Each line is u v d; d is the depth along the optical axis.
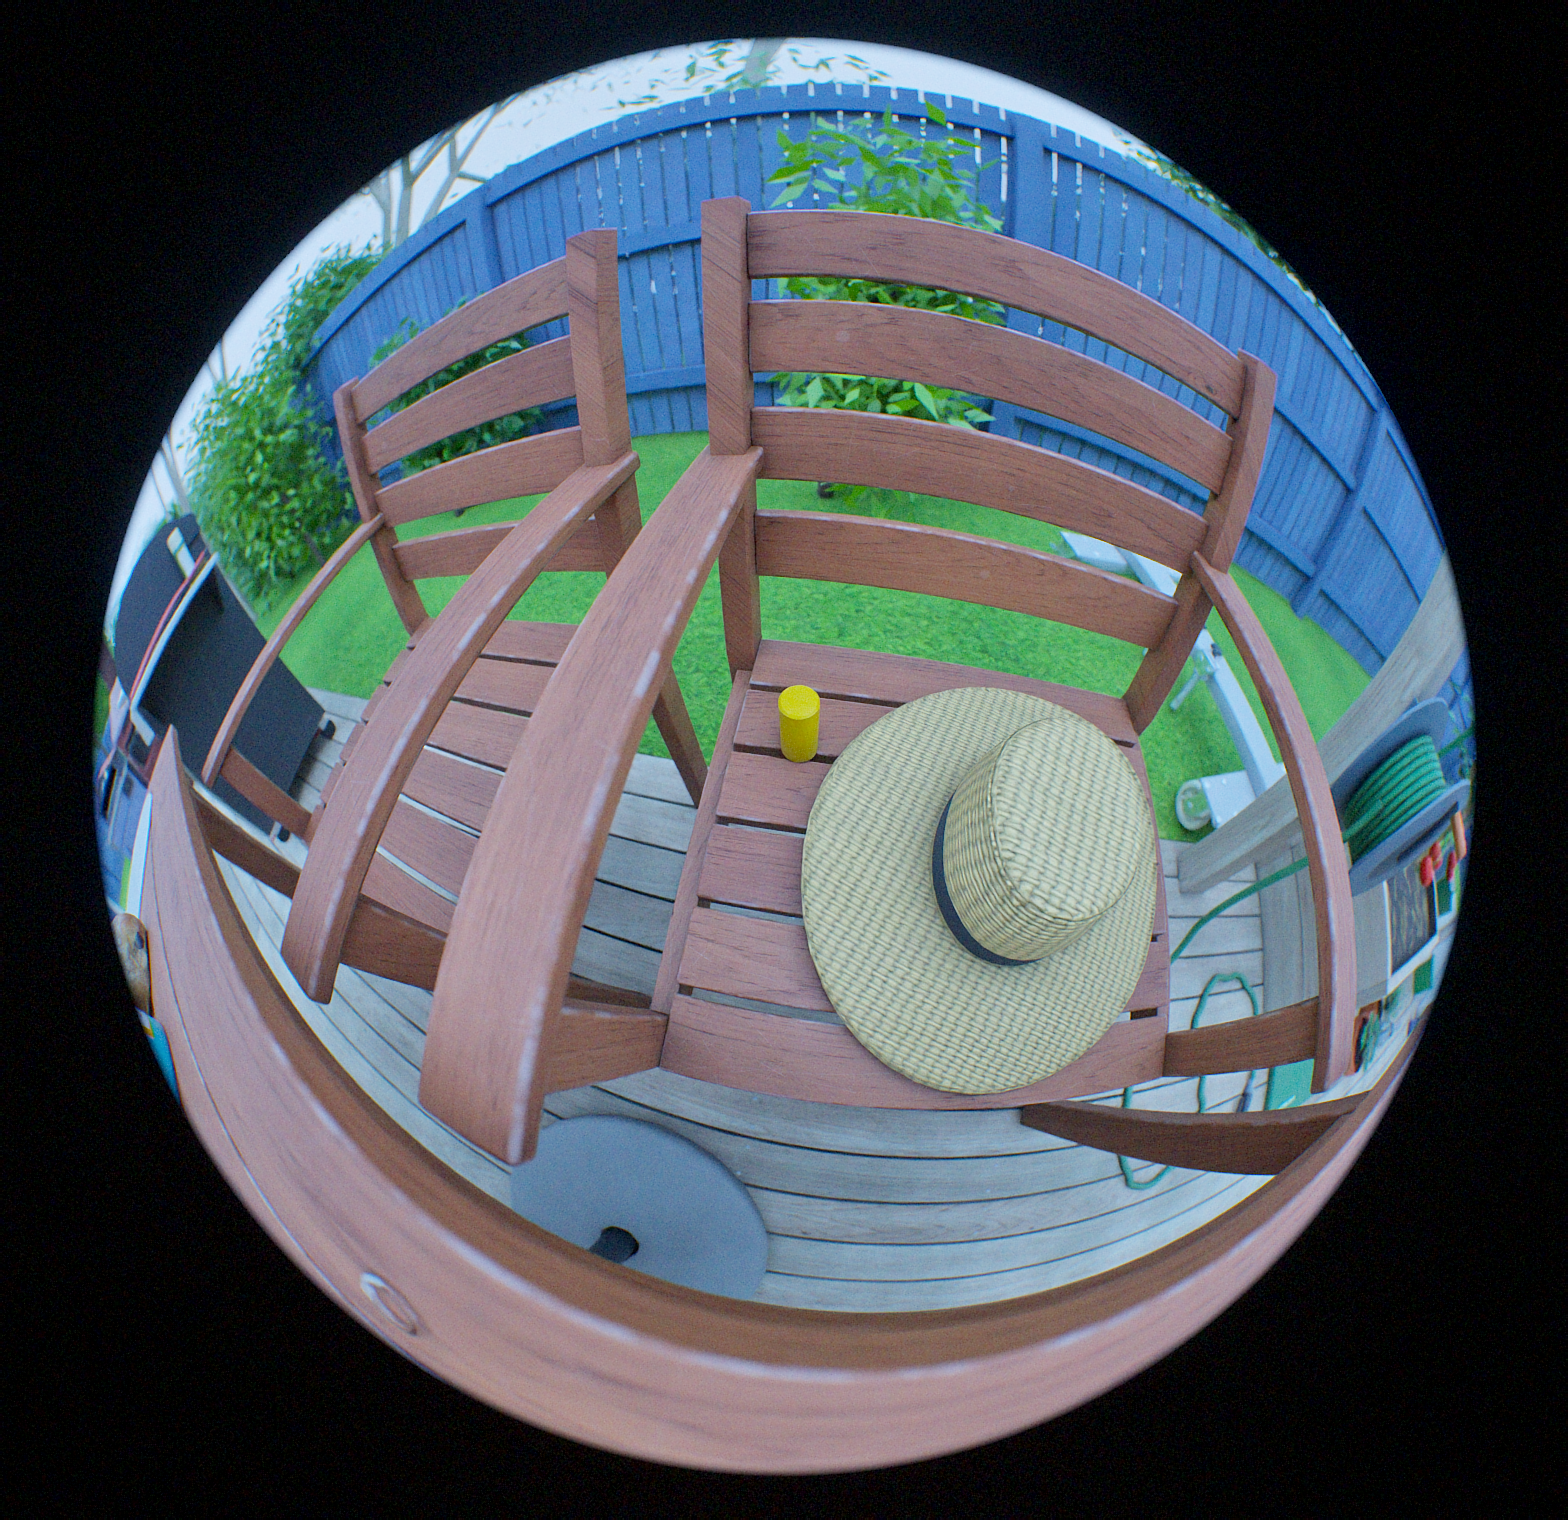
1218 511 0.244
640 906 0.797
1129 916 0.322
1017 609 0.408
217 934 0.052
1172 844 0.793
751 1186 0.532
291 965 0.118
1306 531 0.993
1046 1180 0.472
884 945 0.324
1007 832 0.255
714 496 0.290
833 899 0.340
